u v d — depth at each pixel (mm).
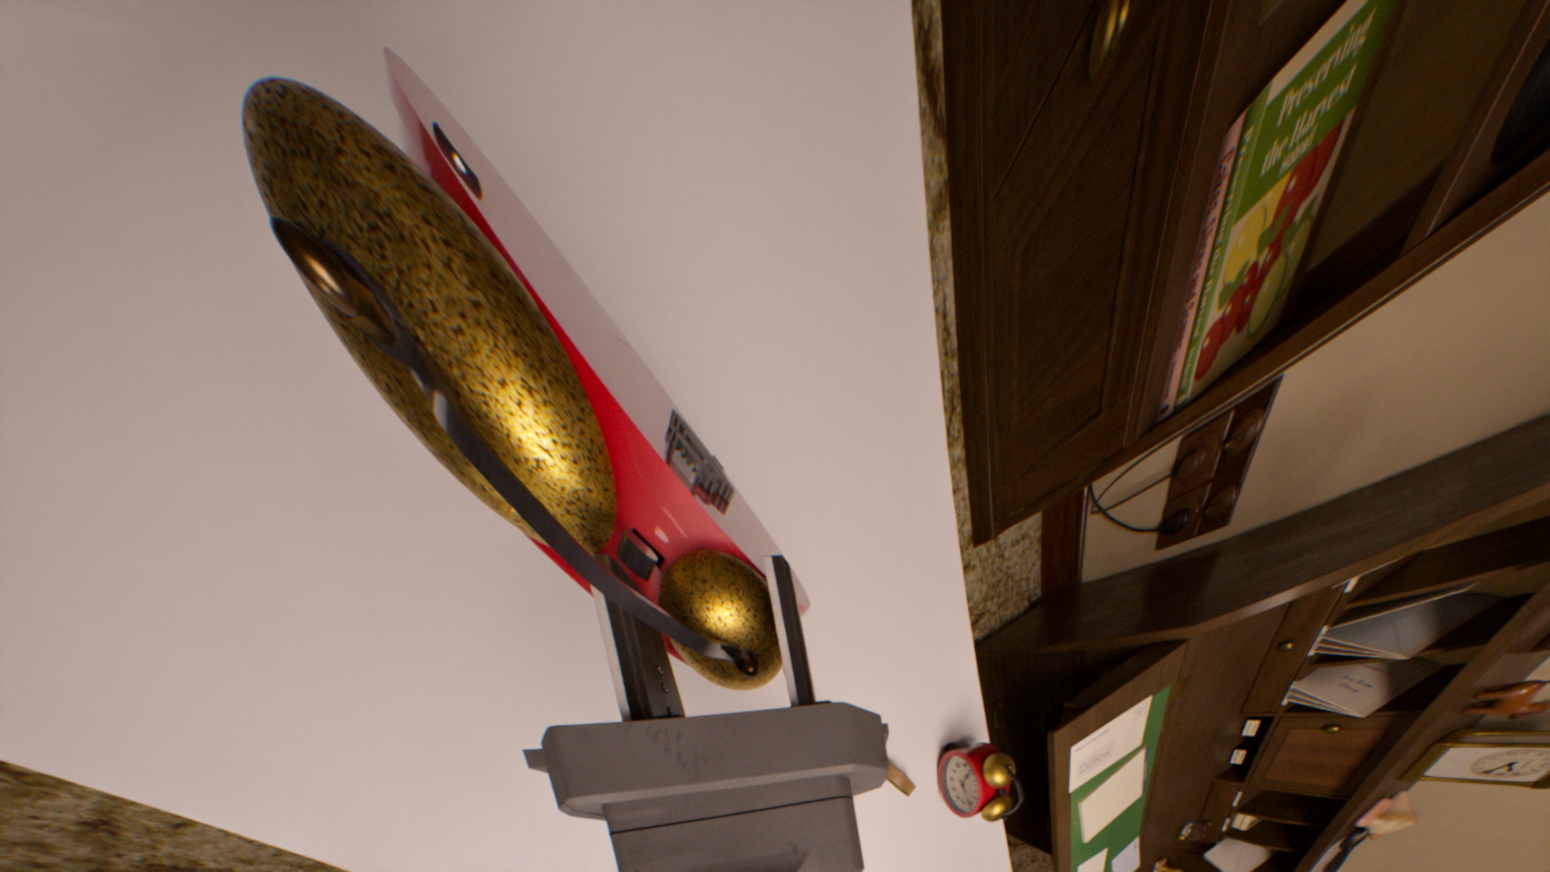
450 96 239
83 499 244
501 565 286
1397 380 725
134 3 218
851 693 441
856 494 357
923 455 370
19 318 228
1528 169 495
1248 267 665
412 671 293
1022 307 799
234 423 245
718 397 298
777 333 301
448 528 274
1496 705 700
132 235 227
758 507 329
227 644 269
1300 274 732
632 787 107
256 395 244
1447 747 762
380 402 253
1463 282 678
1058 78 685
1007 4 708
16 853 737
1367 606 741
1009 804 492
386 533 268
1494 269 665
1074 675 897
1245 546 820
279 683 279
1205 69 594
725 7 262
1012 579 1221
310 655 278
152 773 283
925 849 643
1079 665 874
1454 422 711
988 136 763
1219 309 669
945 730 536
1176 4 600
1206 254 650
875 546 383
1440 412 714
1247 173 613
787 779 114
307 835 314
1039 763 1186
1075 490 841
